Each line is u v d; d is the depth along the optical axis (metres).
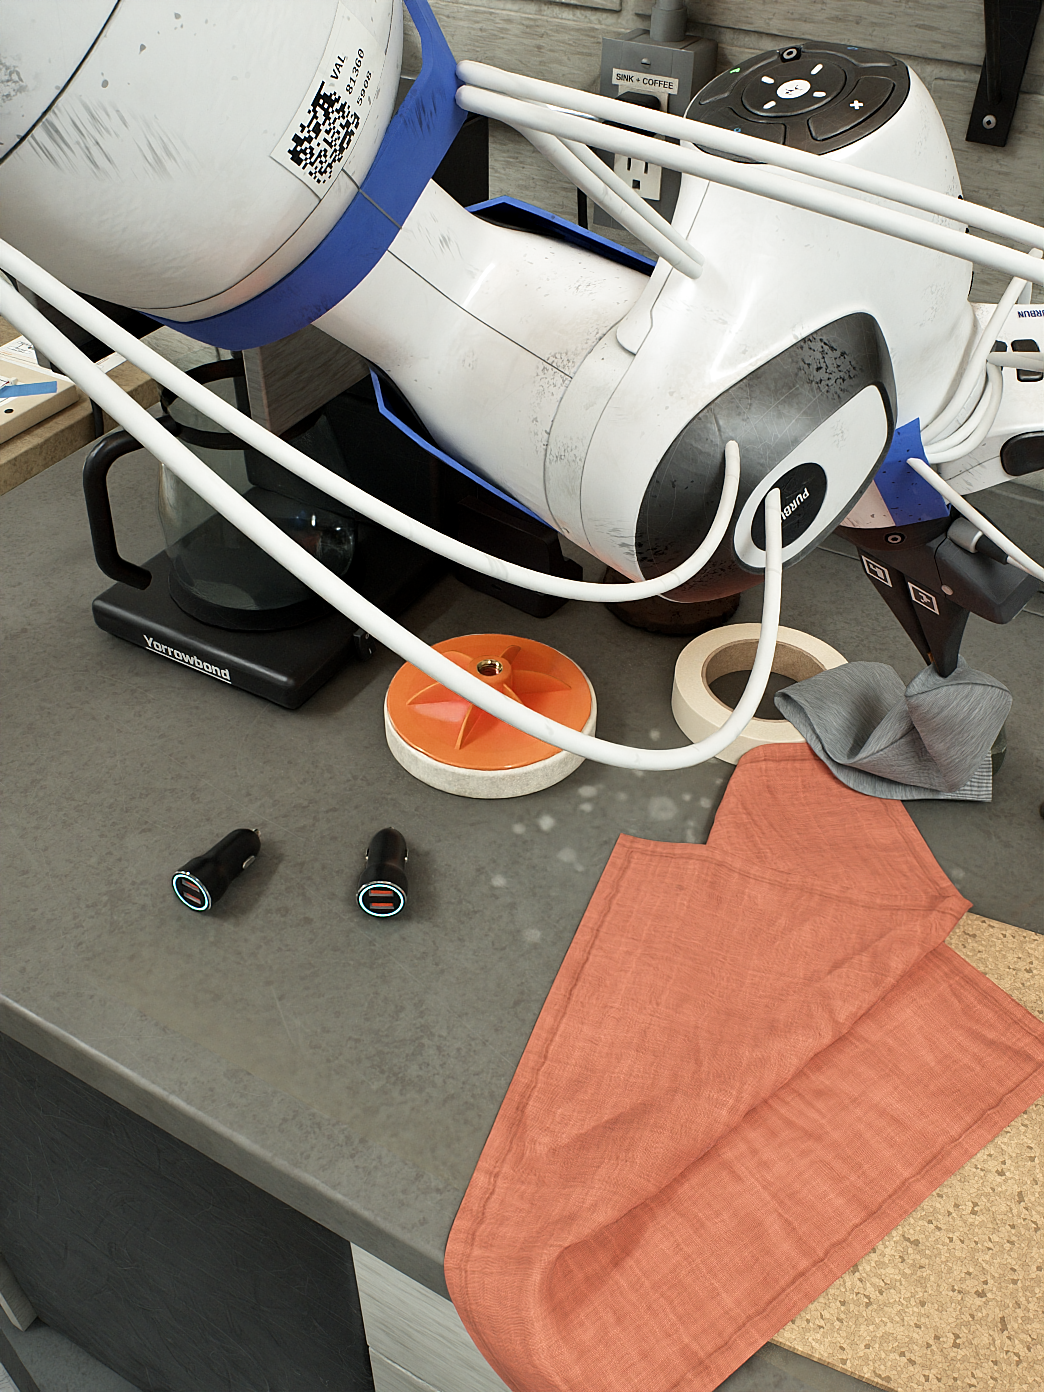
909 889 0.673
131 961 0.636
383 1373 0.727
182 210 0.234
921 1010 0.614
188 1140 0.594
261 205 0.242
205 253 0.246
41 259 0.243
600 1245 0.527
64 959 0.636
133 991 0.622
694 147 0.386
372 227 0.283
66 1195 0.966
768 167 0.370
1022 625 0.861
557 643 0.838
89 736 0.761
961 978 0.629
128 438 0.713
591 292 0.424
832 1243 0.525
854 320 0.394
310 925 0.655
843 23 0.760
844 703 0.746
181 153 0.224
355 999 0.621
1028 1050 0.598
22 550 0.910
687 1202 0.538
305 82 0.231
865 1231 0.529
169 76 0.214
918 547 0.543
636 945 0.643
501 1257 0.515
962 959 0.638
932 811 0.725
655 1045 0.594
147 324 0.748
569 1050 0.599
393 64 0.256
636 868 0.686
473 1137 0.565
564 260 0.443
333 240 0.275
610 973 0.632
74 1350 1.345
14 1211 1.088
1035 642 0.847
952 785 0.697
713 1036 0.598
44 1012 0.612
